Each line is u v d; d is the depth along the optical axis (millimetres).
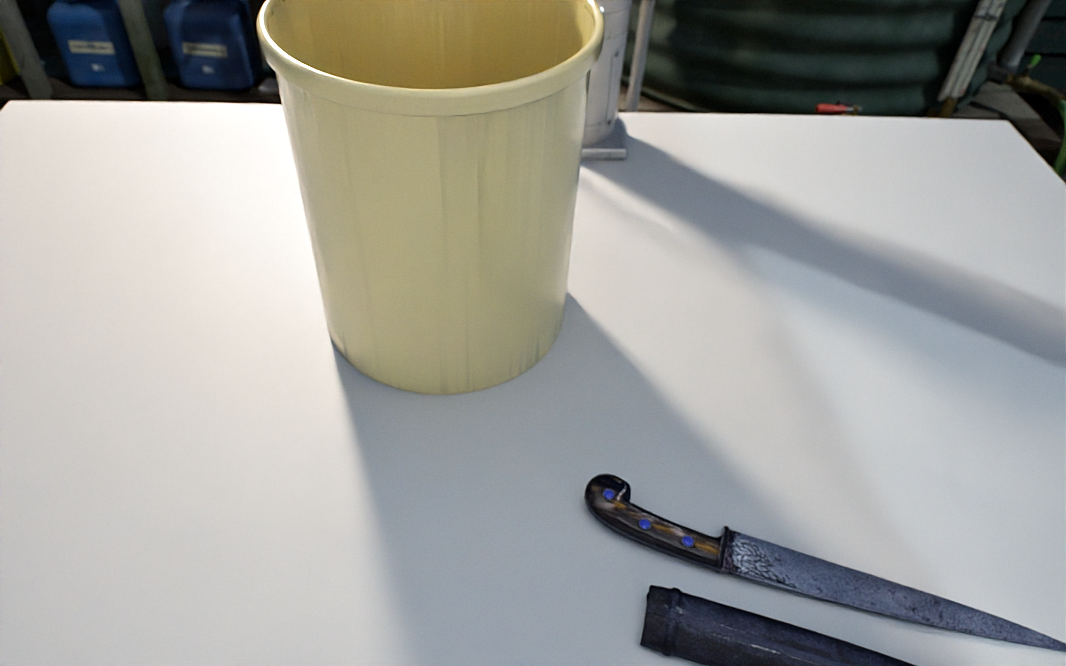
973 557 604
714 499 635
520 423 685
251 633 543
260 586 569
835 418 702
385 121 510
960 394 728
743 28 1748
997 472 664
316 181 584
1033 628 564
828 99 1821
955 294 832
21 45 2357
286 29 612
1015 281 852
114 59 2473
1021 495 648
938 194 970
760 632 541
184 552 586
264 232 870
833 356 759
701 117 1091
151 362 723
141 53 2386
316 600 562
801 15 1700
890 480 655
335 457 652
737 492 641
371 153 531
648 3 1524
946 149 1050
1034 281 853
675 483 645
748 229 904
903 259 873
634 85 1646
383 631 547
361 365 713
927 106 1873
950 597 580
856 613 569
